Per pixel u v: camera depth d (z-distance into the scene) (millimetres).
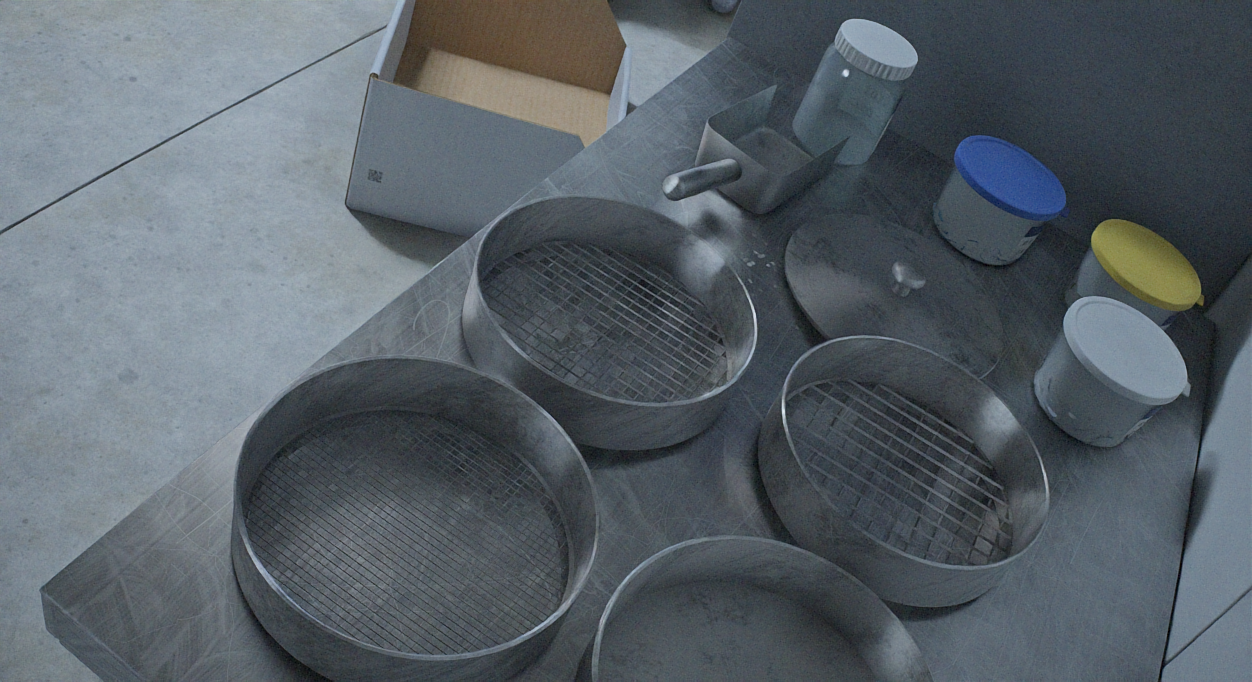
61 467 1530
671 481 771
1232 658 690
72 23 2254
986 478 854
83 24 2263
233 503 647
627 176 1010
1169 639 809
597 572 697
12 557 1405
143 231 1909
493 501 712
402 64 2511
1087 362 899
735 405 844
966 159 1073
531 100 2568
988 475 864
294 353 1830
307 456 690
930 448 861
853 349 865
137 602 581
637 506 746
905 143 1214
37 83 2087
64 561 1430
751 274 964
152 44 2289
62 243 1826
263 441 648
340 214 2104
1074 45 1162
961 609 766
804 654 687
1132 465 940
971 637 750
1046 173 1107
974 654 740
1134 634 797
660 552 655
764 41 1320
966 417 882
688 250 894
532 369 737
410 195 2101
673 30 3025
